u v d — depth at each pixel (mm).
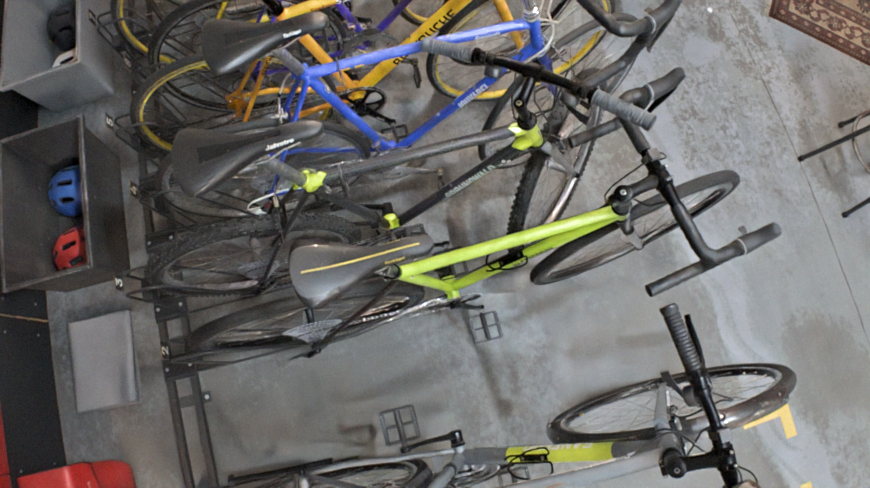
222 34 987
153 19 2127
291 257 944
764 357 1799
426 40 1124
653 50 2092
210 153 902
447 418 1761
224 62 973
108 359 1778
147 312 1848
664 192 996
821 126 2014
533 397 1776
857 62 2090
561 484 995
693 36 2110
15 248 1655
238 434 1749
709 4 2150
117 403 1728
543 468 1720
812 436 1729
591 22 1364
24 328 1694
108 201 1818
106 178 1838
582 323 1834
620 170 1968
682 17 2132
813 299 1846
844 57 2095
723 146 1992
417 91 2048
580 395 1776
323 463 1427
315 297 934
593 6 1073
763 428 1740
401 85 2055
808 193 1945
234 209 1725
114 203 1863
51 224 1875
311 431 1752
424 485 1263
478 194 1947
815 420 1742
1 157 1677
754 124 2015
